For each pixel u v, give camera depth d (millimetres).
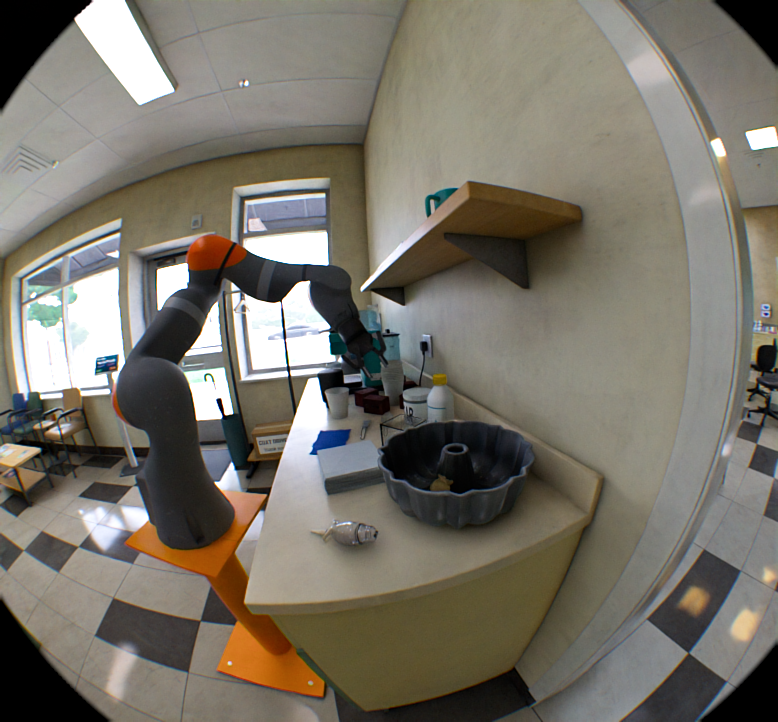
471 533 352
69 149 626
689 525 171
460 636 331
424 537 355
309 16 665
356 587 265
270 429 2071
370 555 322
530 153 394
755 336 2552
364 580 277
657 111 145
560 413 433
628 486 284
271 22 634
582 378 381
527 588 347
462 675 389
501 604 337
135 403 385
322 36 853
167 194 1806
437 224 383
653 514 230
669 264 215
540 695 303
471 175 606
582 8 124
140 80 554
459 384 846
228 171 1957
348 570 293
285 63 1018
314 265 750
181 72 726
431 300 1008
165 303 522
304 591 251
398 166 1209
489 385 671
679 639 279
